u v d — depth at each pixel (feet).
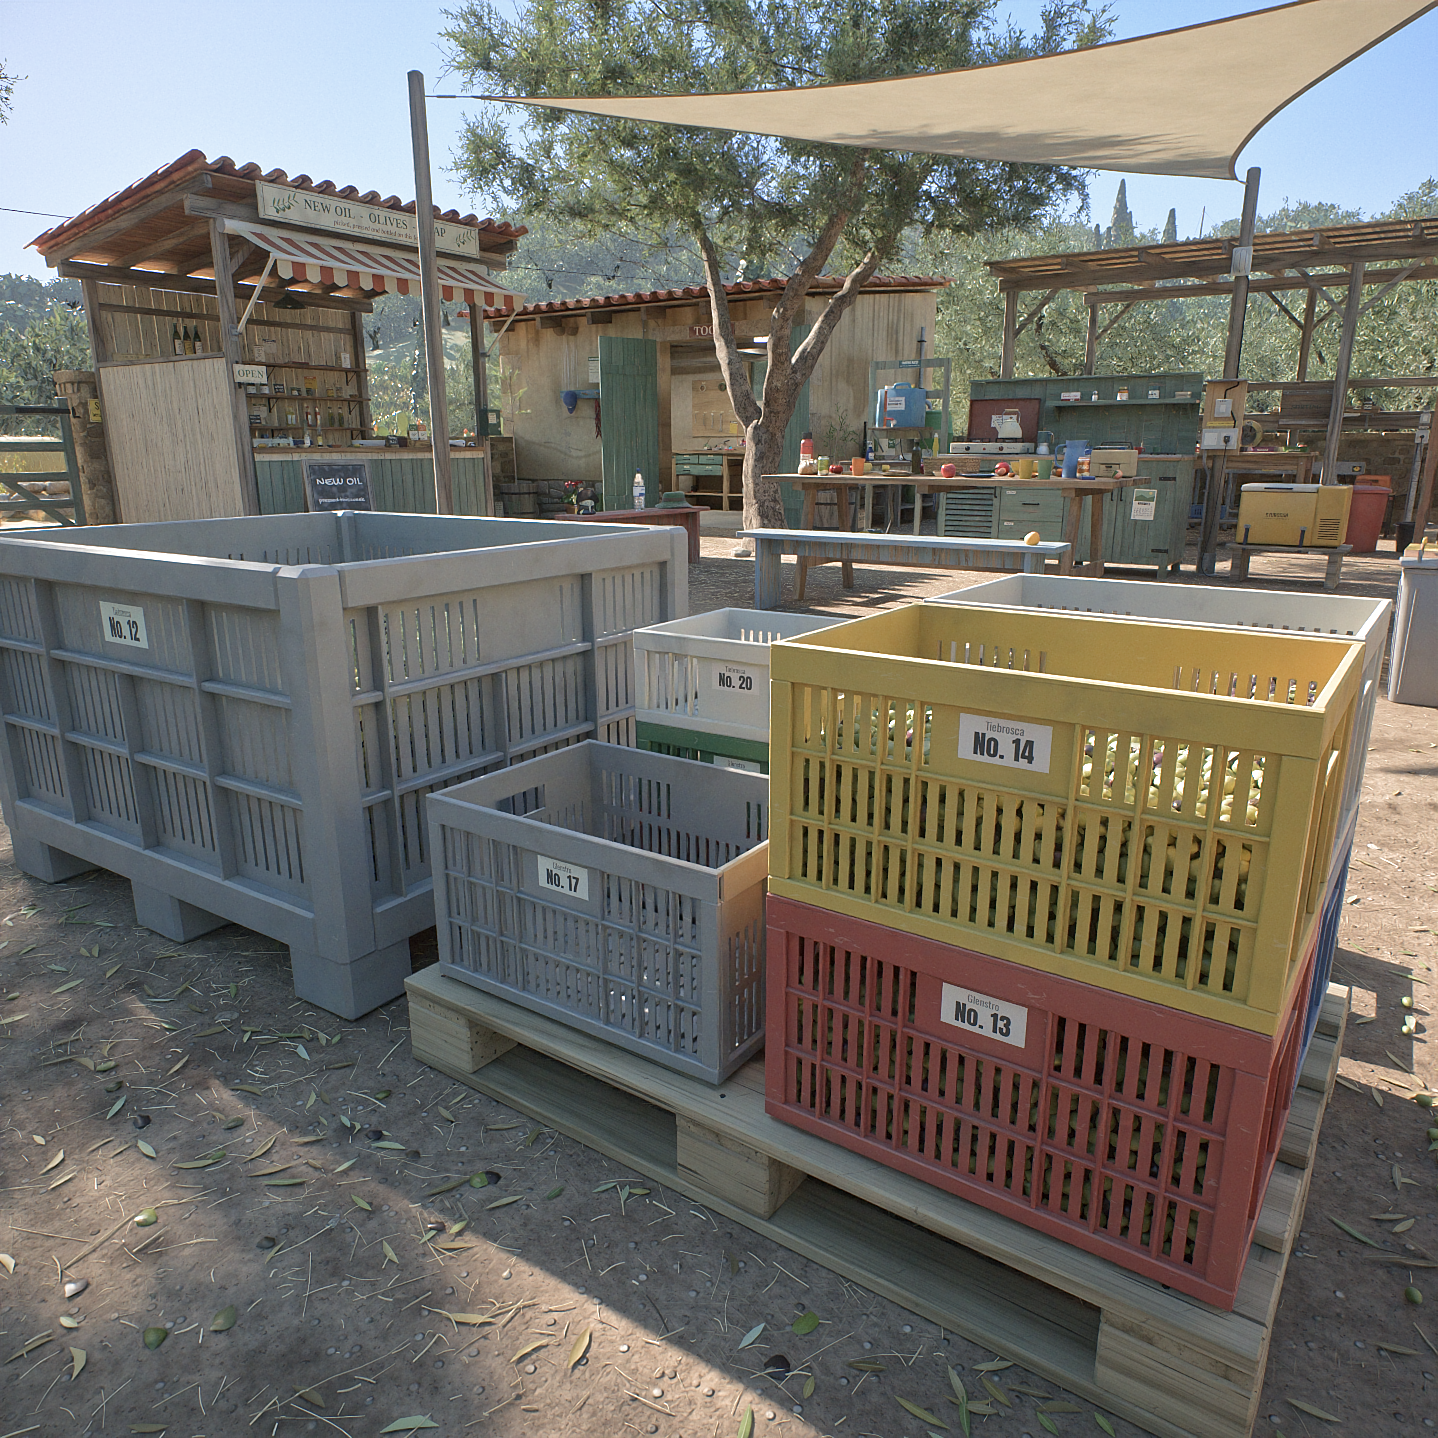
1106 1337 3.347
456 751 6.487
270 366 34.825
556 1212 4.305
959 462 19.875
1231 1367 3.120
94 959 6.437
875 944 3.638
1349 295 27.860
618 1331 3.725
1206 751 3.628
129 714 6.358
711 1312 3.807
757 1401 3.452
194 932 6.654
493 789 5.292
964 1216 3.615
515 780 5.415
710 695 5.624
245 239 30.007
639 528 7.751
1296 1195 3.720
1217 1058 3.023
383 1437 3.333
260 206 26.148
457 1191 4.432
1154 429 25.302
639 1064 4.507
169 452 29.462
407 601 5.708
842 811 3.636
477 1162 4.610
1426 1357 3.618
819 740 3.628
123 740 6.592
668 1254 4.077
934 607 4.464
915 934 3.542
